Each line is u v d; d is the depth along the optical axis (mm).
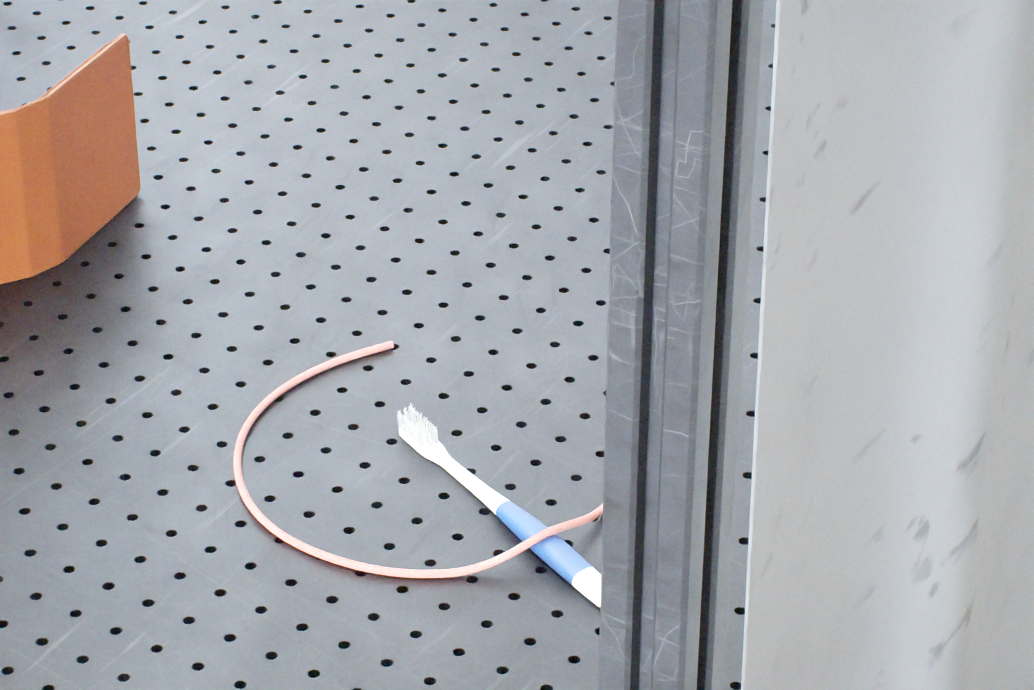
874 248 884
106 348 1647
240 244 1739
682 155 787
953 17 875
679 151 787
